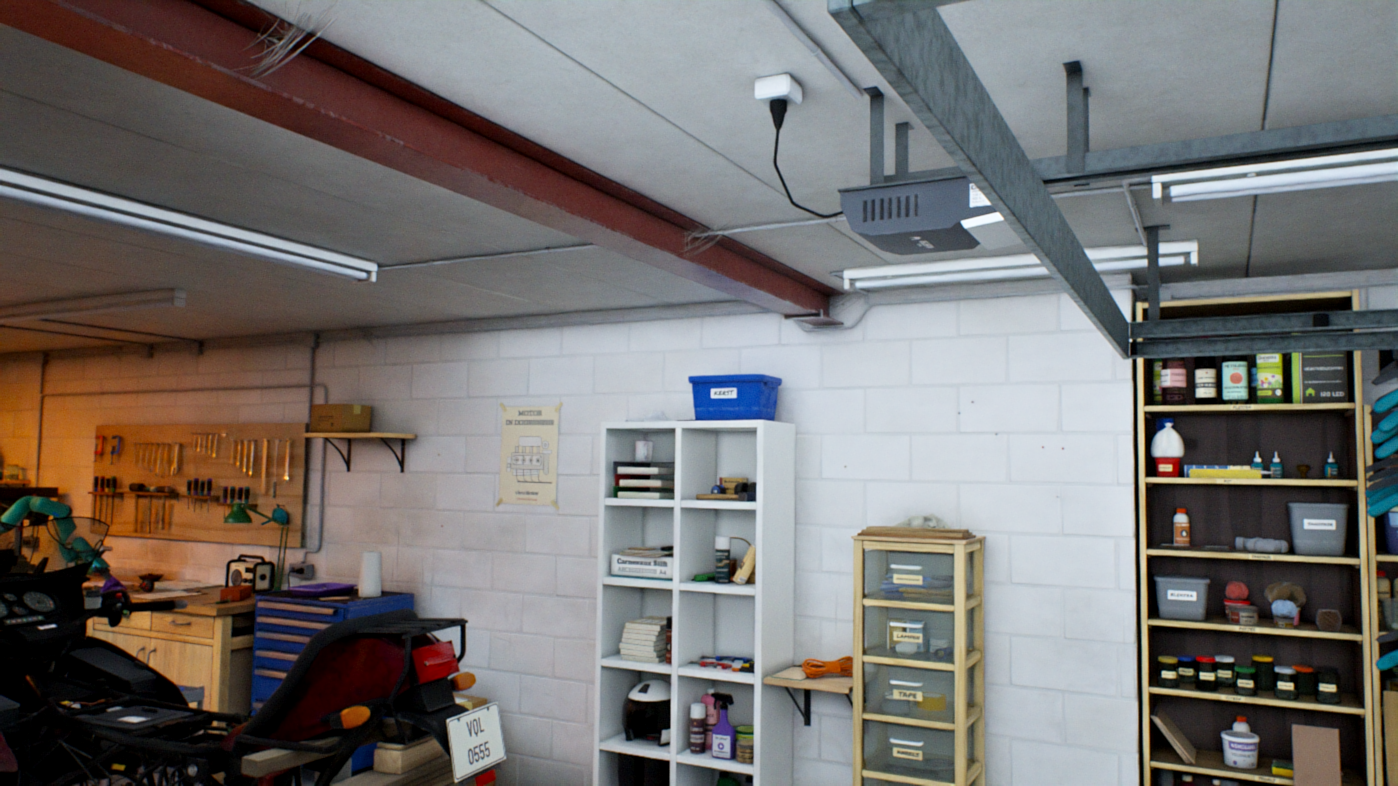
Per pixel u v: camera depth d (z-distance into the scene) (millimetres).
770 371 4528
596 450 4928
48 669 3030
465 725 2346
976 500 4068
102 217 2924
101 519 6629
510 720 5050
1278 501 3830
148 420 6542
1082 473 3890
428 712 2378
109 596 3196
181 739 2718
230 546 6094
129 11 1592
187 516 6234
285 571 5862
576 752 4858
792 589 4371
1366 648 3432
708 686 4483
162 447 6392
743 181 2729
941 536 3795
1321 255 3525
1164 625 3725
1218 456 3934
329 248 3644
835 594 4314
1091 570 3850
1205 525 3938
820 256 3659
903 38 934
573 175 2662
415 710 2374
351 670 2389
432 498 5388
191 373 6376
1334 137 1748
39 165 2676
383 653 2377
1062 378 3949
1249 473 3646
